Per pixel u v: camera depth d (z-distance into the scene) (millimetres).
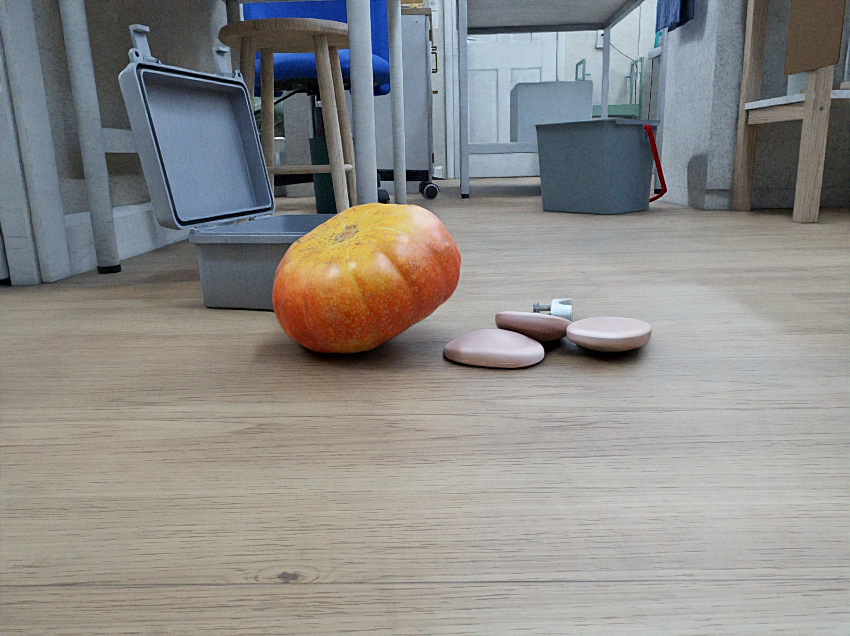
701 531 316
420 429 444
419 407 483
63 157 1114
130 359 623
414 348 632
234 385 542
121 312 823
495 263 1113
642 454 398
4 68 968
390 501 352
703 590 274
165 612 270
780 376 526
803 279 907
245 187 1015
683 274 968
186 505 354
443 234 605
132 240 1325
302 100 3161
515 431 436
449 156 5183
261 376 563
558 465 387
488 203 2497
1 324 777
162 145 840
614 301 806
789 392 492
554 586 279
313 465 396
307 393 518
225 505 353
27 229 1014
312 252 604
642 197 1979
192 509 350
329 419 465
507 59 5020
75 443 437
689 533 315
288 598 276
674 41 2197
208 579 290
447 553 304
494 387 520
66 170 1122
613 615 261
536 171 5209
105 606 275
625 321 615
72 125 1143
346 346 579
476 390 514
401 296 562
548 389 512
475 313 765
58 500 363
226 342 672
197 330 723
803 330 656
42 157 1029
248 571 295
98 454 419
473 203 2519
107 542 321
